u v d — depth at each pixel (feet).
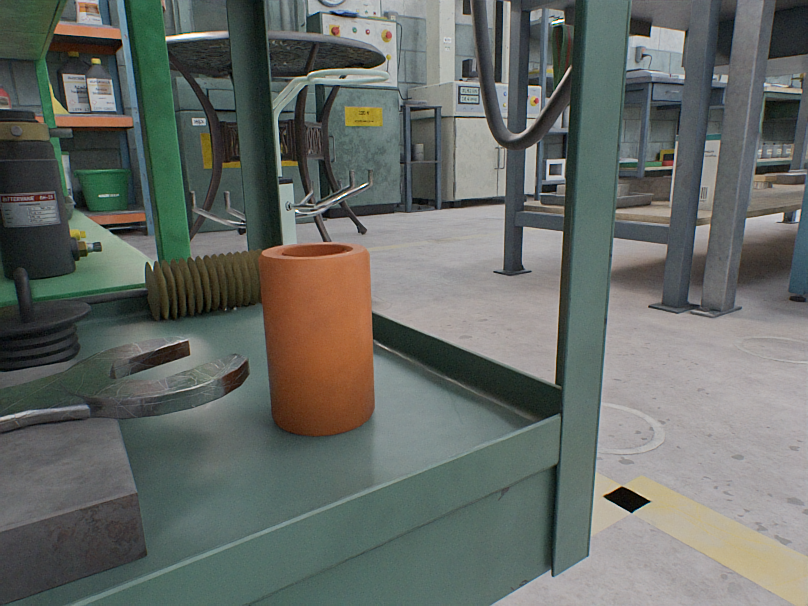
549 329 3.785
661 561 1.643
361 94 10.235
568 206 0.953
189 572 0.610
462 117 11.704
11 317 1.401
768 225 8.444
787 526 1.782
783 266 5.582
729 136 3.767
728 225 3.864
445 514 0.819
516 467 0.884
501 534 0.918
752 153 3.779
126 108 9.545
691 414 2.540
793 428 2.395
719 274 3.967
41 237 2.443
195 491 0.878
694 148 3.858
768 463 2.136
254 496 0.862
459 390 1.229
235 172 9.074
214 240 8.155
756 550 1.678
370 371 1.081
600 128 0.828
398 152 10.914
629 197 4.870
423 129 12.251
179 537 0.773
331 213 10.566
